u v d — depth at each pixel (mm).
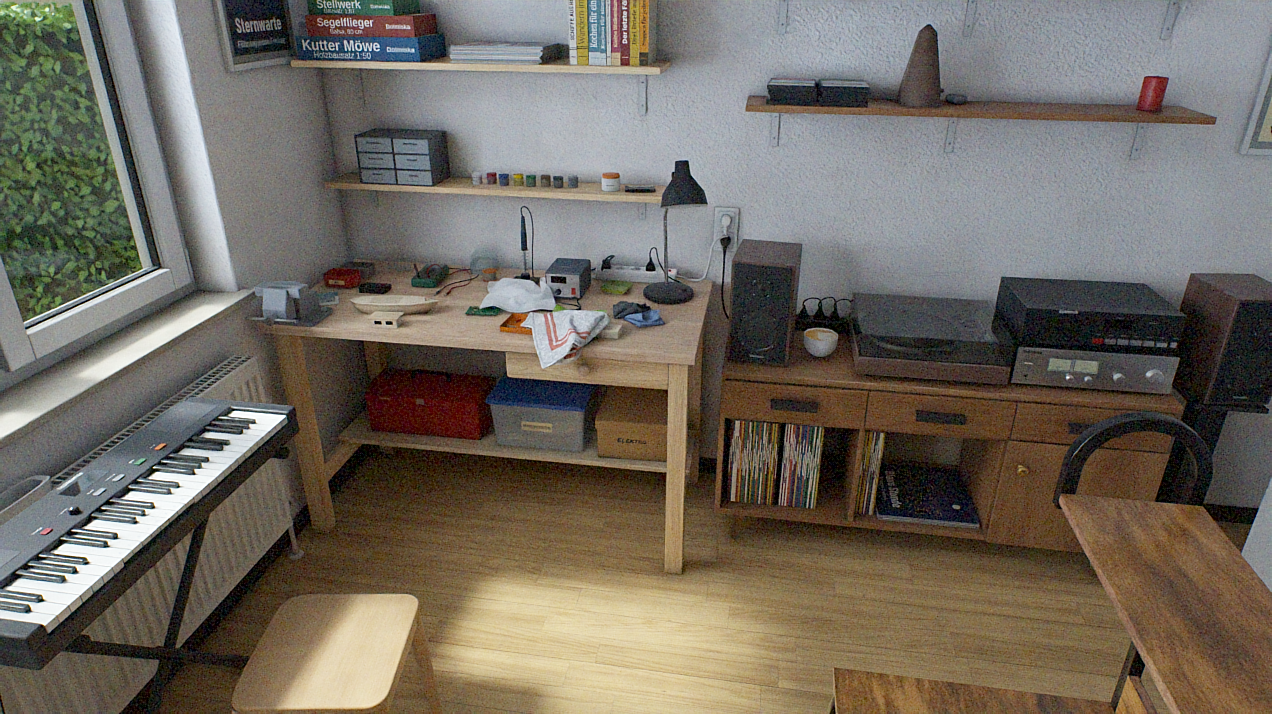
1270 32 2207
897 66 2397
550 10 2494
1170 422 984
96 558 1406
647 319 2382
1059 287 2405
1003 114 2201
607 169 2671
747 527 2770
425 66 2388
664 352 2206
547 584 2503
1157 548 945
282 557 2615
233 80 2258
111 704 1848
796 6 2375
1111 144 2388
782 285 2328
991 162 2464
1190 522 991
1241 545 2692
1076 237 2513
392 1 2353
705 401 2969
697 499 2919
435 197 2813
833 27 2382
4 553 1395
